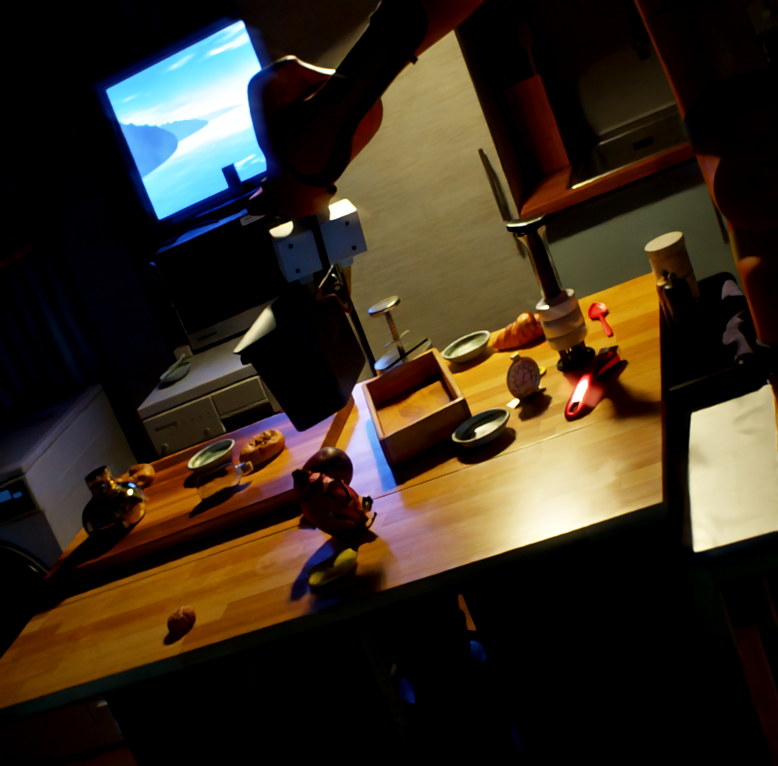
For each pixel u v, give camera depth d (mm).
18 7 3506
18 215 3965
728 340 1881
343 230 1699
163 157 3582
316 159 1523
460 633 2232
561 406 1869
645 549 1875
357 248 1712
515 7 3405
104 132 3778
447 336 3265
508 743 2112
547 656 1977
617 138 3359
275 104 1610
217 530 2030
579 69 3428
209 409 3284
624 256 3090
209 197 3587
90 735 3669
